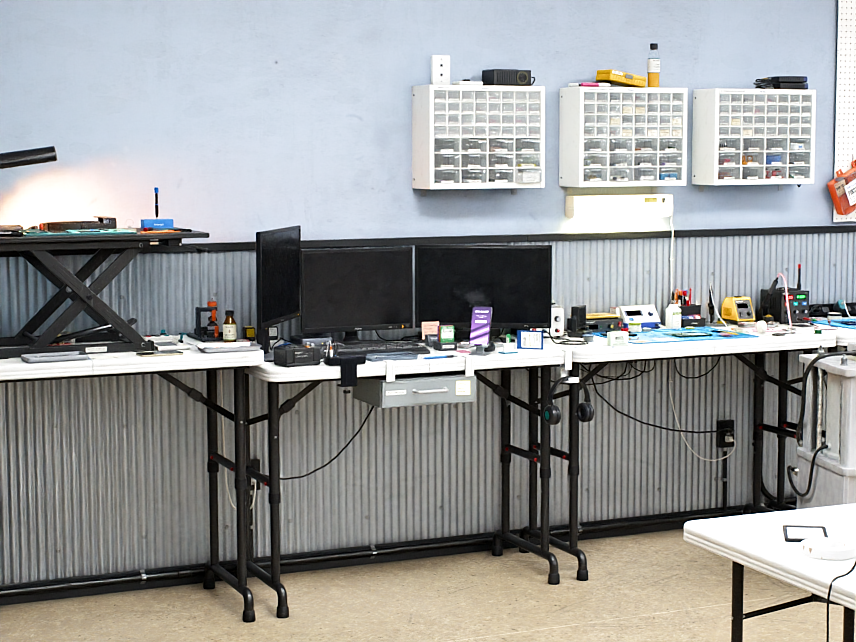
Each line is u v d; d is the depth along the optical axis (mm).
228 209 6208
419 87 6393
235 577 6244
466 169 6569
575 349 6176
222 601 6021
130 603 5998
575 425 6294
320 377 5729
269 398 5795
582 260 6819
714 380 7142
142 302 6091
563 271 6793
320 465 6434
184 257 6140
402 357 5881
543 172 6539
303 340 6134
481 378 6317
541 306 6329
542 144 6526
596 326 6686
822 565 4051
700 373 7110
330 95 6329
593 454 6927
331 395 6431
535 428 6601
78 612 5884
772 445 7296
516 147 6611
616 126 6657
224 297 6212
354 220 6417
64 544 6056
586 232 6820
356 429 6484
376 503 6549
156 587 6203
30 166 5897
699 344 6349
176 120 6095
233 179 6205
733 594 4498
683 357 6372
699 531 4422
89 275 5881
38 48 5869
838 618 5784
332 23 6304
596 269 6851
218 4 6118
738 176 6928
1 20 5808
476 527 6735
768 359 7246
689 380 7090
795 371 7307
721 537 4341
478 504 6733
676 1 6907
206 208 6173
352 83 6360
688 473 7132
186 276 6148
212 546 6106
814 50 7211
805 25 7180
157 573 6175
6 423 5932
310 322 6202
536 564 6538
